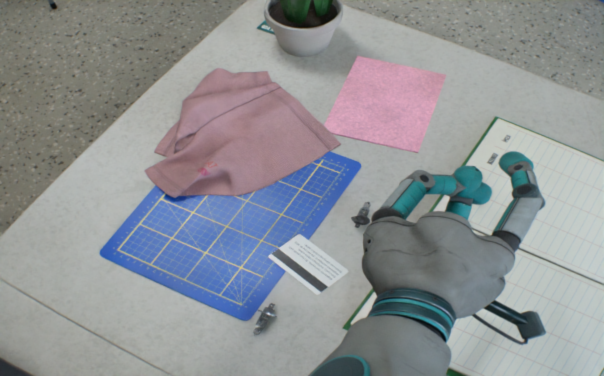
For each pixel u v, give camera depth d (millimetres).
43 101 1872
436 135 920
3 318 794
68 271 827
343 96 952
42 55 1965
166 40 1978
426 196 872
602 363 739
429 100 947
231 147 892
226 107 926
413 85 961
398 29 1022
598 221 835
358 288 810
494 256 464
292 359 766
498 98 951
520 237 486
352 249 836
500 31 1977
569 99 950
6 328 787
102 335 783
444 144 912
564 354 747
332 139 914
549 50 1937
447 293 457
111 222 861
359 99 949
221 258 831
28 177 1742
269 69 984
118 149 918
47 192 886
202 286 812
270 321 791
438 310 445
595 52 1935
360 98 950
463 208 576
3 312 798
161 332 785
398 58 992
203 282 815
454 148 909
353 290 809
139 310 800
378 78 968
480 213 845
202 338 781
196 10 2040
